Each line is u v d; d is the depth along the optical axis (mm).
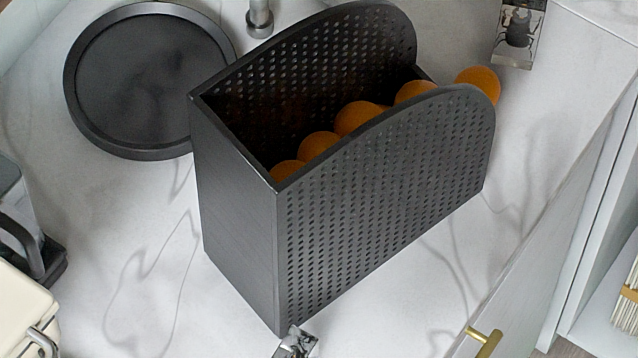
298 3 1758
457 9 1757
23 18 1683
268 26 1720
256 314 1586
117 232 1626
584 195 2020
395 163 1436
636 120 1908
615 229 2257
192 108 1363
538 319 2295
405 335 1578
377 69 1557
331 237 1466
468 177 1595
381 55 1544
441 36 1740
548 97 1706
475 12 1755
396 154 1426
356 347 1571
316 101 1517
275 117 1483
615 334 2449
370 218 1494
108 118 1669
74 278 1602
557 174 1663
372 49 1519
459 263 1615
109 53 1706
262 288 1513
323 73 1484
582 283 2297
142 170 1660
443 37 1740
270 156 1538
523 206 1646
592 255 2218
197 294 1596
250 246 1463
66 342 1570
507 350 2157
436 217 1618
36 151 1668
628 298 2354
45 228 1627
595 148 1881
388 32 1513
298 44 1408
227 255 1547
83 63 1700
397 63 1581
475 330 1680
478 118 1494
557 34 1743
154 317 1583
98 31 1718
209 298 1594
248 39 1736
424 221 1605
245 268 1521
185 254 1616
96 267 1608
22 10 1673
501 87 1711
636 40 1741
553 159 1671
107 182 1653
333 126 1559
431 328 1582
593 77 1719
